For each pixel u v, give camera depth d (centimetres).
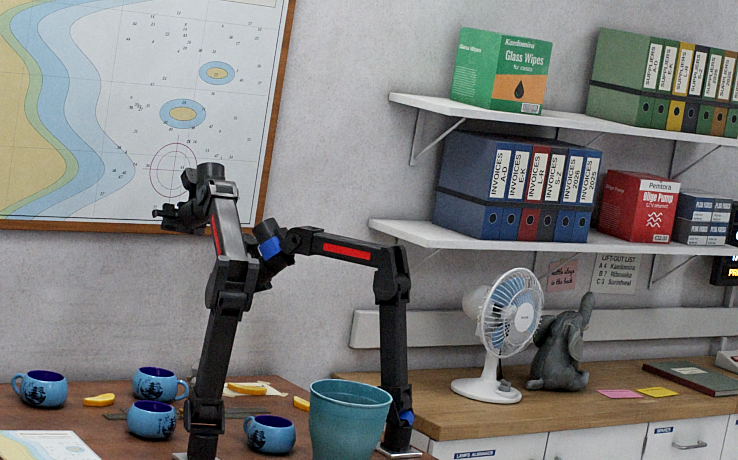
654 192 443.8
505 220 404.1
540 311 408.3
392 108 402.0
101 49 342.5
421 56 404.1
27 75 332.4
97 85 344.0
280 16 370.8
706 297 503.4
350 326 409.8
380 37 394.2
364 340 410.0
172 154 360.7
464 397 404.1
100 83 344.3
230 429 342.2
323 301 402.1
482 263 435.0
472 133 407.9
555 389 426.0
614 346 479.3
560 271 455.5
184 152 362.6
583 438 410.2
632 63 428.3
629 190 443.5
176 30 353.6
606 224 451.0
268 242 353.6
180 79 357.4
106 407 342.3
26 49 330.8
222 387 311.0
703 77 441.8
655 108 431.5
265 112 374.6
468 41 402.0
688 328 496.2
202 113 363.3
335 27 384.6
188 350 378.8
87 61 341.0
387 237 410.9
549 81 435.5
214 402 311.3
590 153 418.7
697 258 495.7
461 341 432.6
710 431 446.2
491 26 417.1
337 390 335.1
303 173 388.7
